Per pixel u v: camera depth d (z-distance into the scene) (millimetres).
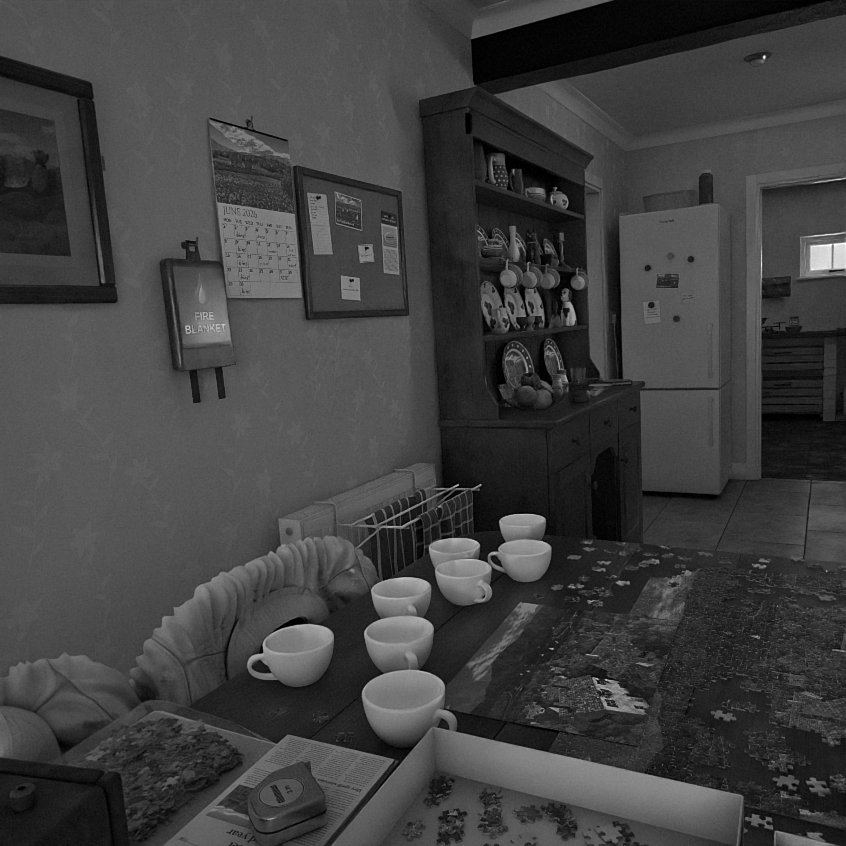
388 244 2397
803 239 7770
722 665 970
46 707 857
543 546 1360
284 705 937
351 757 750
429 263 2670
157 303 1592
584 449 2845
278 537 1954
